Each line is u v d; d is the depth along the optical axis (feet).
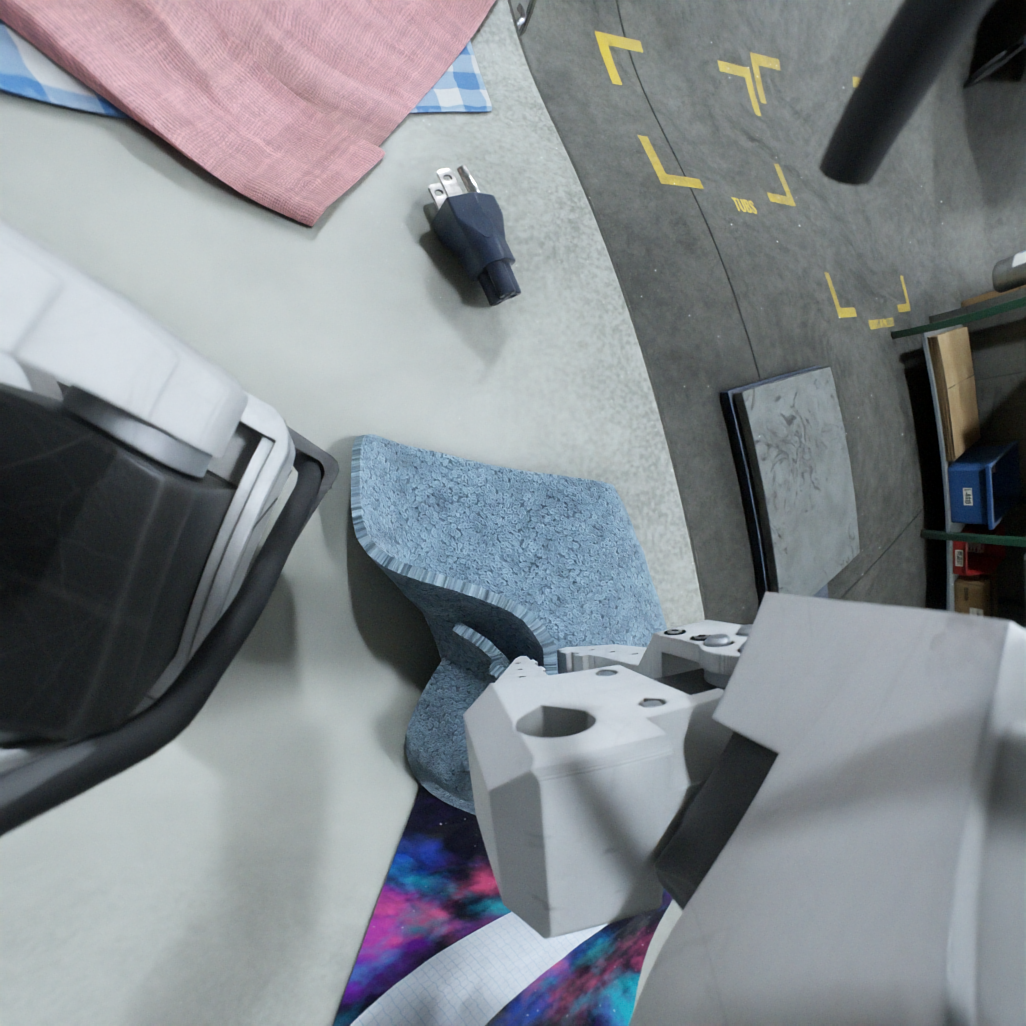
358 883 0.584
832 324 5.654
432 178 0.589
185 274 0.469
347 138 0.523
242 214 0.490
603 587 0.629
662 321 4.369
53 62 0.404
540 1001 0.728
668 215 4.401
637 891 0.189
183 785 0.486
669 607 0.774
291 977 0.543
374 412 0.584
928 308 7.468
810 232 5.538
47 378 0.259
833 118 5.921
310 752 0.562
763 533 4.760
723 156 4.801
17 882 0.425
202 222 0.469
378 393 0.585
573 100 3.920
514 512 0.636
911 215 7.136
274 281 0.521
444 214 0.549
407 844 0.611
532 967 0.710
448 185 0.536
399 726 0.610
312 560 0.562
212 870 0.498
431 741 0.546
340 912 0.571
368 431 0.583
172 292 0.464
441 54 0.563
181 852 0.482
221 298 0.494
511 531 0.632
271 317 0.524
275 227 0.511
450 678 0.561
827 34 5.726
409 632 0.613
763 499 4.624
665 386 4.397
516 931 0.692
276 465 0.213
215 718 0.510
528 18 2.613
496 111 0.617
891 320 6.627
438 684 0.568
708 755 0.208
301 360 0.545
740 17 4.923
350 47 0.511
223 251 0.486
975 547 6.940
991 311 5.186
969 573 6.660
